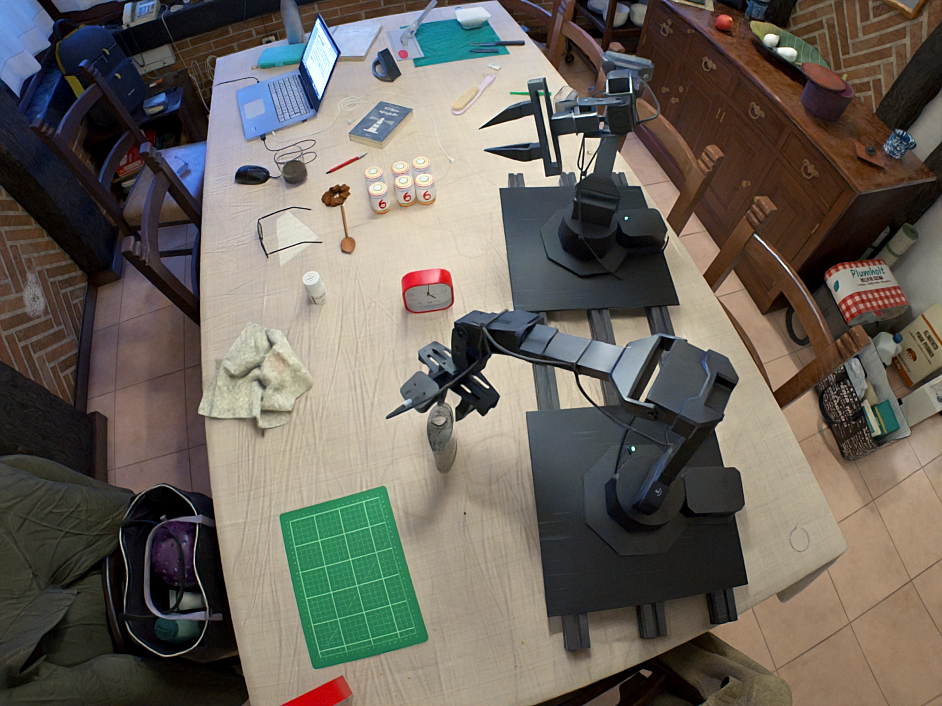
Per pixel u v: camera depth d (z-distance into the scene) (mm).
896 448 1755
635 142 2583
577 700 1024
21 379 1309
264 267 1193
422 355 812
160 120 2435
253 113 1489
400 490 942
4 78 1516
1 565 692
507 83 1578
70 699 661
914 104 1501
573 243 1114
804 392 1088
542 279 1123
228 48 2427
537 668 789
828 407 1794
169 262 2156
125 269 2140
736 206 2037
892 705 1298
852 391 1647
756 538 896
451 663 792
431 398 690
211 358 1066
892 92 1565
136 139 1792
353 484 945
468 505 931
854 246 1780
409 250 1220
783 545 887
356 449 979
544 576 825
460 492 943
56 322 1706
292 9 1574
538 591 856
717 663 748
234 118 1501
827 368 1000
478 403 770
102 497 986
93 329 1974
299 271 1187
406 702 756
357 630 813
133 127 1755
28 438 1282
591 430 955
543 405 985
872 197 1457
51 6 1908
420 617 828
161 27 2057
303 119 1462
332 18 2518
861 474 1707
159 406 1807
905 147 1407
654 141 2479
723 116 1914
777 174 1735
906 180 1401
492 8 1870
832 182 1483
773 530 902
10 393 1243
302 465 959
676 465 654
